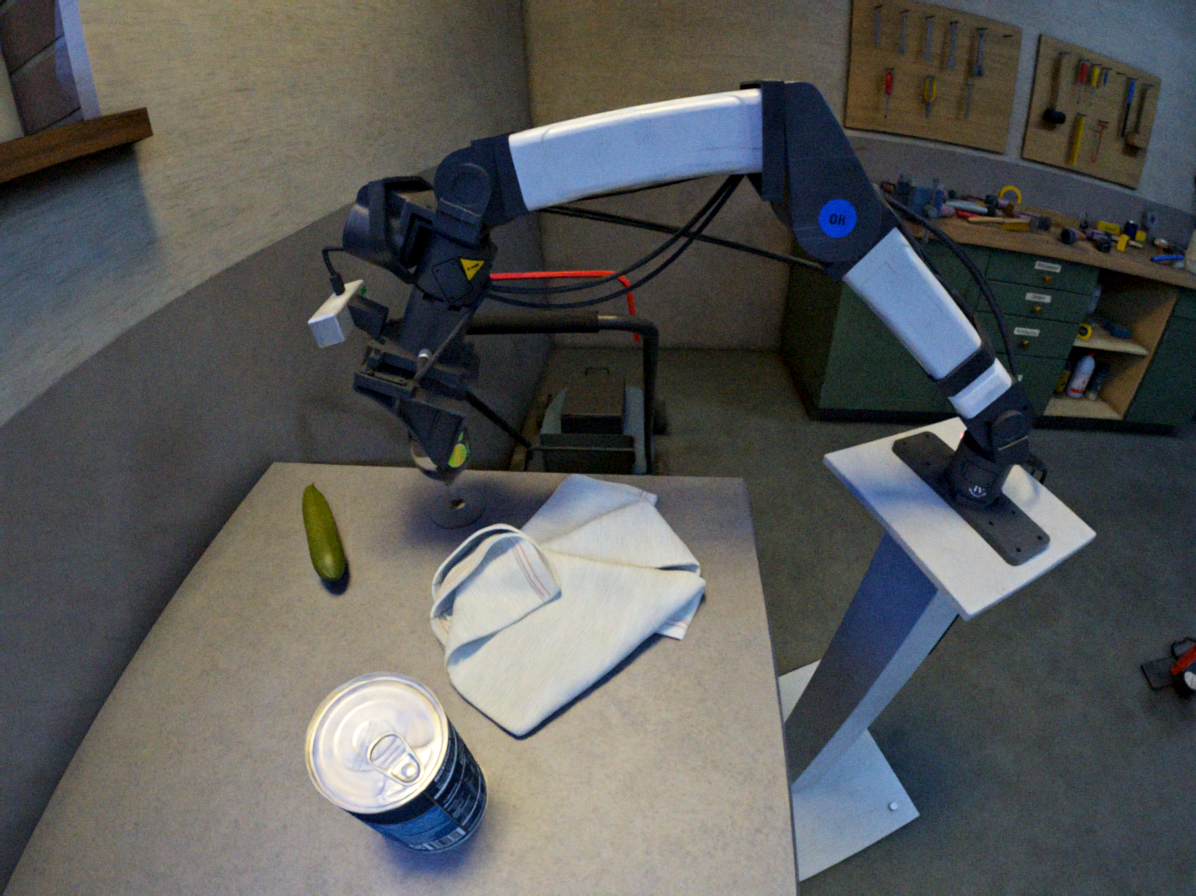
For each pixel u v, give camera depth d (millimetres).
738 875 267
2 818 211
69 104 310
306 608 455
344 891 257
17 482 286
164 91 387
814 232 315
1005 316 1633
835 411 2067
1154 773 757
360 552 514
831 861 824
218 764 321
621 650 393
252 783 313
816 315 1971
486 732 361
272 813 296
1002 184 1897
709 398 2262
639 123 308
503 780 330
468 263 385
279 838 281
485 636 405
